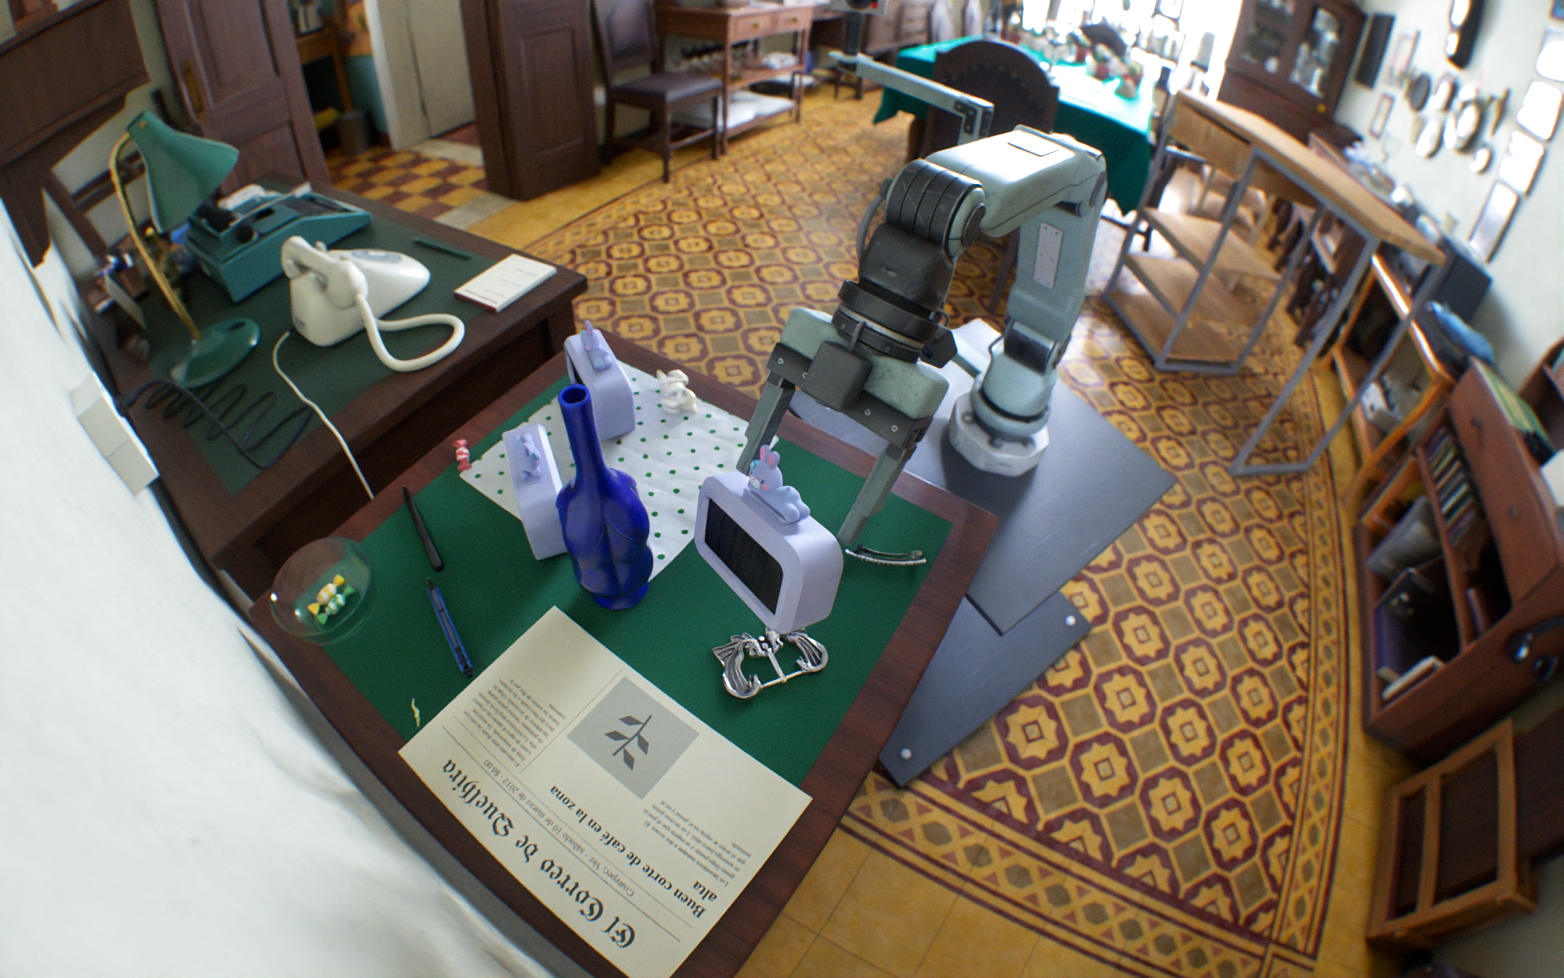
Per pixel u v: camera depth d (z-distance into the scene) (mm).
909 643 574
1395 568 1302
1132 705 1229
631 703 523
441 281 909
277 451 664
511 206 2775
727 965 387
